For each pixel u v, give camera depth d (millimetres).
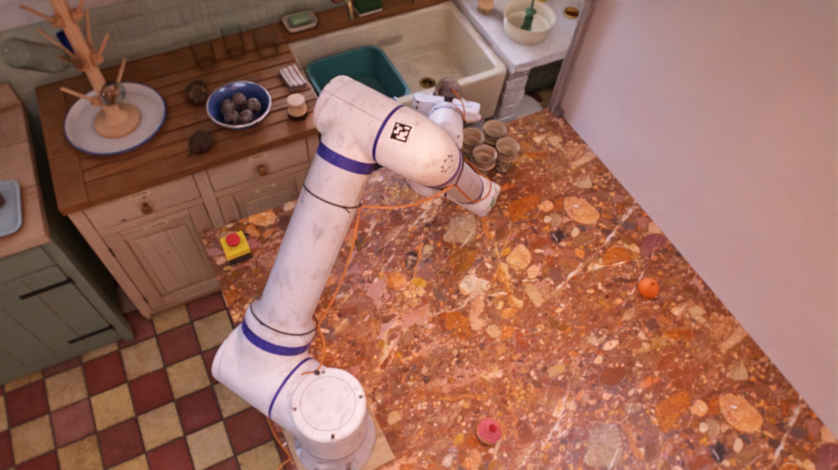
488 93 2314
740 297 1669
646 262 1804
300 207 1173
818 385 1527
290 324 1244
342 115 1094
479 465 1457
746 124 1445
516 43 2291
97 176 1844
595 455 1484
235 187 2107
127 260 2152
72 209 1794
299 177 2224
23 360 2267
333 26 2306
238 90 2022
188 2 2062
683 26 1507
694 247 1764
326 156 1124
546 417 1531
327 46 2346
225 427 2328
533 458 1473
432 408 1529
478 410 1532
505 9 2281
